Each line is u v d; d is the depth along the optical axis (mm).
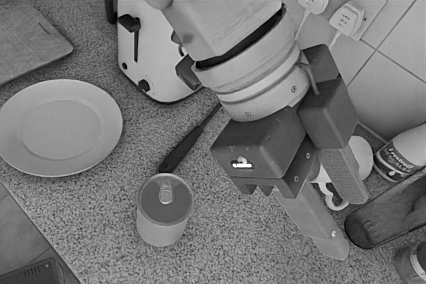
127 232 476
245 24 174
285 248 507
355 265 513
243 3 171
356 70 635
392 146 581
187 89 606
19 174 494
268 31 179
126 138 564
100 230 470
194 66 215
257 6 173
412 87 580
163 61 526
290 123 201
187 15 171
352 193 297
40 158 505
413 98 589
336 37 605
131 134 571
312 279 488
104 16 731
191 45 189
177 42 399
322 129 202
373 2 542
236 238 502
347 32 573
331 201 550
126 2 505
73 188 497
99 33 697
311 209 233
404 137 561
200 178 548
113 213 488
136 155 550
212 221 510
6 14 652
